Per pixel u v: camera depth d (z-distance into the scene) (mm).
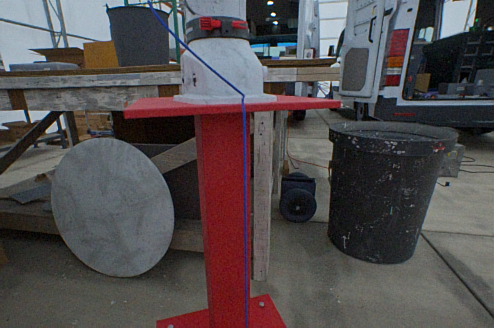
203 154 510
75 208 1167
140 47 1174
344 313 971
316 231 1515
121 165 1070
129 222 1106
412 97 3283
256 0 5217
